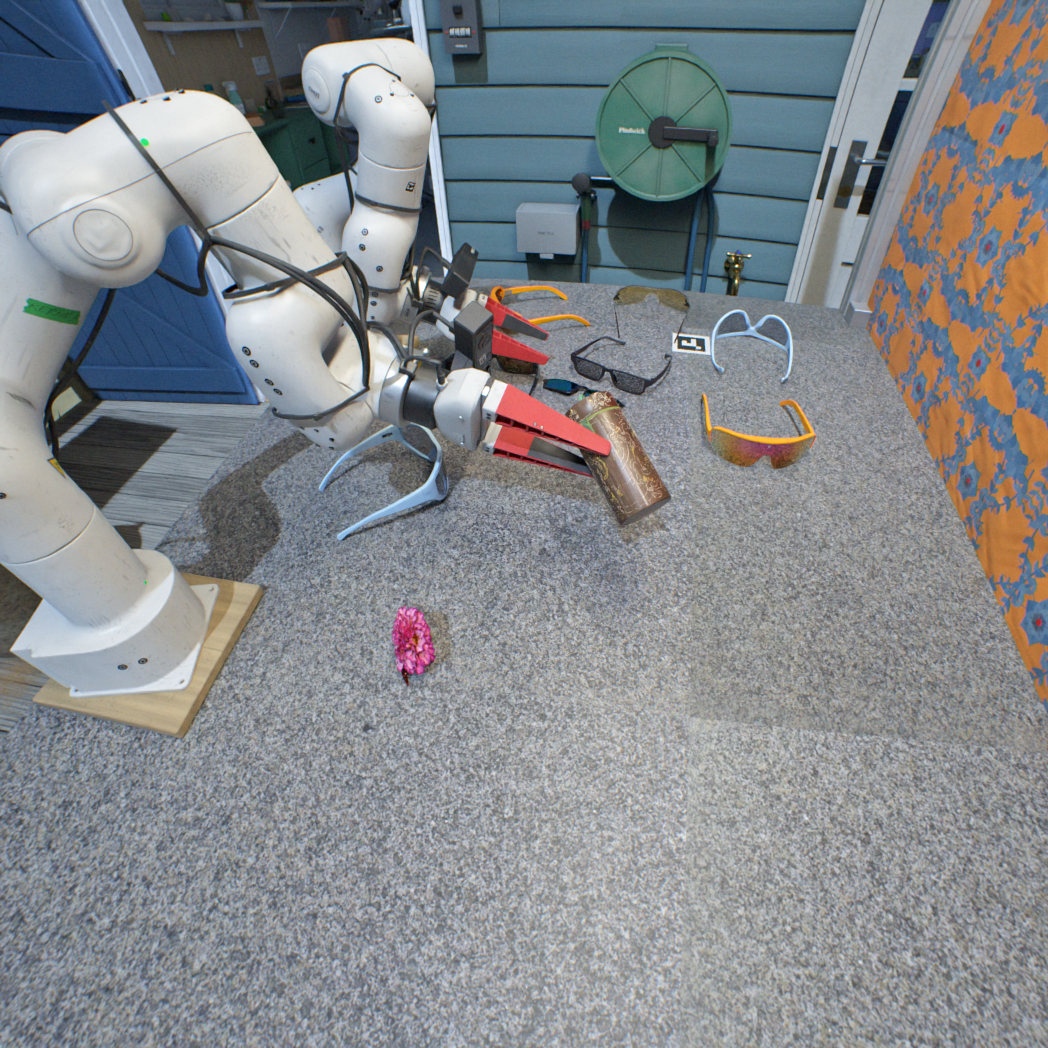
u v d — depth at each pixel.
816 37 1.171
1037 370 0.549
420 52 0.599
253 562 0.634
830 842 0.425
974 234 0.677
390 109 0.529
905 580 0.606
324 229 0.721
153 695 0.500
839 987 0.358
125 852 0.418
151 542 1.761
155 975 0.365
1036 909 0.387
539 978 0.367
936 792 0.447
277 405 0.472
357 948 0.378
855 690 0.517
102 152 0.301
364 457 0.760
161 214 0.333
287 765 0.473
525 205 1.549
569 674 0.537
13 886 0.403
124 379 2.237
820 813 0.441
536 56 1.289
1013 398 0.585
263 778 0.464
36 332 0.410
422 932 0.387
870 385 0.882
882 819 0.435
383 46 0.567
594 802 0.454
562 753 0.484
